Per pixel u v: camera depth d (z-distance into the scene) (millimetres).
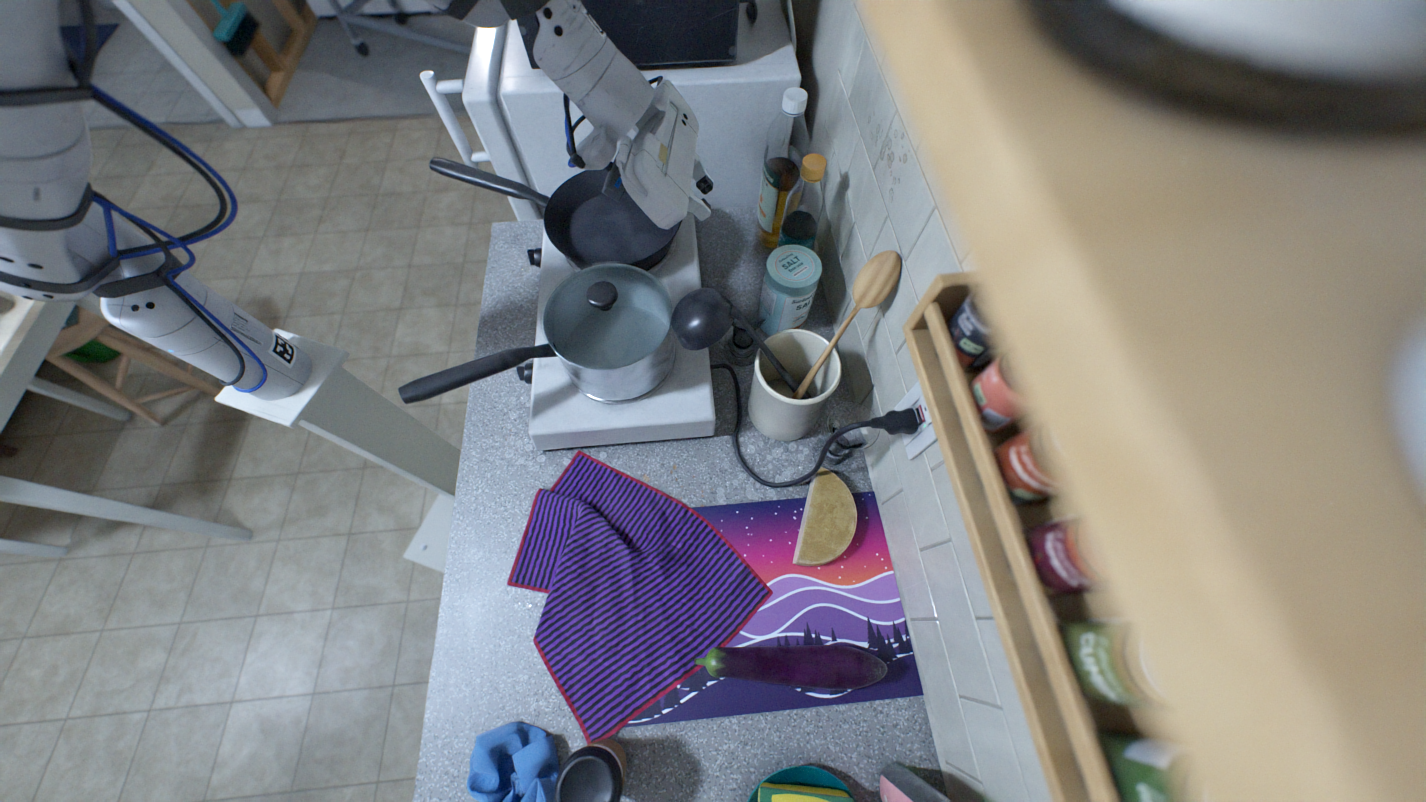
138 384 1777
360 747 1302
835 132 731
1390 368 55
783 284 670
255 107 2331
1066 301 63
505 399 742
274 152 2321
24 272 429
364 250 2057
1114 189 68
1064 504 325
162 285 530
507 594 622
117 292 515
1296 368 55
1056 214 66
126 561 1507
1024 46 83
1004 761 430
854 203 678
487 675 582
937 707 550
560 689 575
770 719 564
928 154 93
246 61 2384
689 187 546
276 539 1537
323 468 1639
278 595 1466
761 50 782
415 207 2166
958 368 343
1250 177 69
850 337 738
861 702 571
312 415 744
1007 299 74
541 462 699
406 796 1256
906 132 518
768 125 822
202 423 1710
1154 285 61
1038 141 72
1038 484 295
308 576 1490
